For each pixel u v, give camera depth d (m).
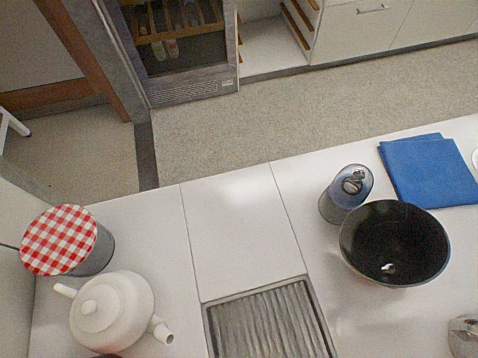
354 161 0.527
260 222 0.473
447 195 0.475
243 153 1.633
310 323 0.420
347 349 0.382
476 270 0.428
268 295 0.440
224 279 0.431
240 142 1.671
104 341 0.321
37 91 1.630
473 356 0.339
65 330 0.402
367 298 0.412
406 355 0.377
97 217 0.485
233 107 1.806
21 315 0.397
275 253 0.448
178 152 1.648
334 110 1.775
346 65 1.974
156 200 0.498
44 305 0.419
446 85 1.859
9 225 0.414
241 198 0.495
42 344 0.394
